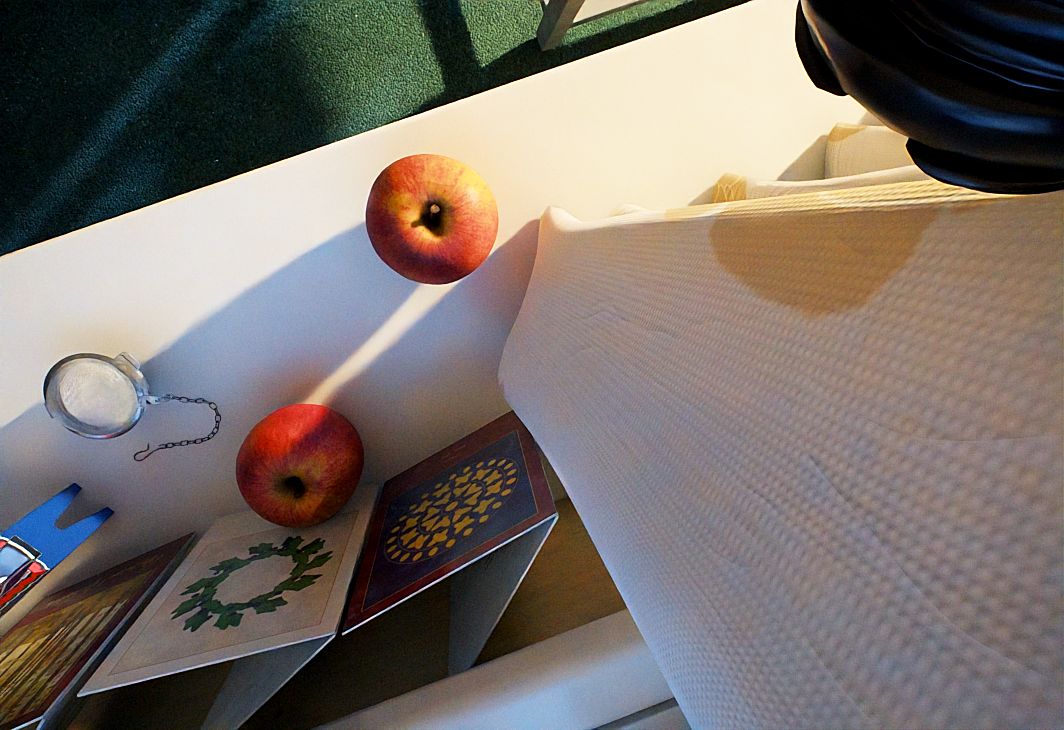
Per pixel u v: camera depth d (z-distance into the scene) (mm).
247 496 319
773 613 68
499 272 367
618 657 230
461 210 291
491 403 389
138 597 319
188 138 934
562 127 349
